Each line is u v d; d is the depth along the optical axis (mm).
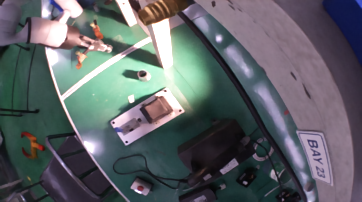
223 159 349
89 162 1024
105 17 608
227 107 552
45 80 1415
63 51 593
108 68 575
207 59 574
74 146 1039
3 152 1309
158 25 280
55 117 1363
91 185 1000
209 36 586
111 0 606
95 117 554
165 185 517
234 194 511
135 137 533
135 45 584
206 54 576
